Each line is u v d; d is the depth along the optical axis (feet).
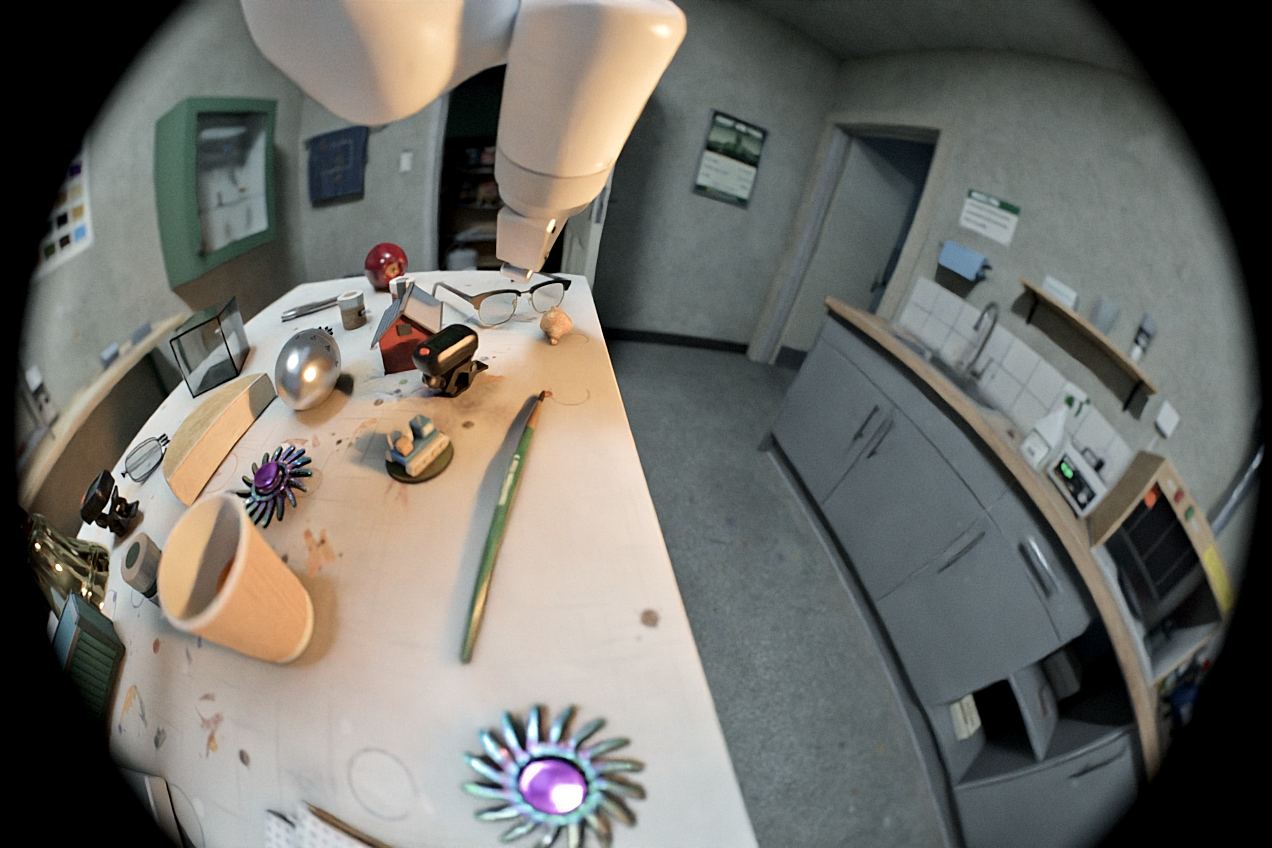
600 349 1.108
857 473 3.597
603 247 6.373
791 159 5.468
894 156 5.270
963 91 1.577
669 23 0.207
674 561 3.745
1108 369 1.014
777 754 2.007
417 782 0.184
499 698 0.322
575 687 0.361
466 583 0.441
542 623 0.427
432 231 5.183
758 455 5.623
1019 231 1.897
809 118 4.725
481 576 0.436
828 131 4.800
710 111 4.619
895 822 0.992
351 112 0.184
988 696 1.675
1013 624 1.286
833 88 4.097
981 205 2.353
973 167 2.202
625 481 0.685
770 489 5.015
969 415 2.068
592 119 0.354
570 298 1.453
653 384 6.691
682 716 0.349
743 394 7.186
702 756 0.300
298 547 0.360
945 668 1.829
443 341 0.681
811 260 6.938
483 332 1.058
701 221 6.341
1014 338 2.394
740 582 3.648
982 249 2.600
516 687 0.341
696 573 3.664
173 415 0.340
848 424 3.774
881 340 3.091
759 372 8.310
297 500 0.422
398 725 0.238
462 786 0.189
